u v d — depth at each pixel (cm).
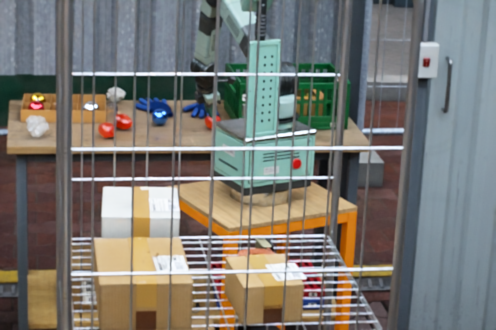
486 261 487.5
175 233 351.2
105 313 319.1
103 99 501.9
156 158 465.3
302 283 327.7
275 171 381.1
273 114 415.8
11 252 590.4
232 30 431.6
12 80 682.8
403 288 454.5
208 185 443.9
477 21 460.6
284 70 421.5
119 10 504.3
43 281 516.1
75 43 505.8
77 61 508.1
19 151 452.6
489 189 478.8
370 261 598.6
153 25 508.8
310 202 432.2
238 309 330.2
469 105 469.8
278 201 428.1
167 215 351.5
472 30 461.4
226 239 409.8
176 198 364.4
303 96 480.5
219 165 430.1
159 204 358.8
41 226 622.5
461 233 484.7
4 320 523.5
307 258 598.7
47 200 656.3
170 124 484.0
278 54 409.9
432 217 479.7
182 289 320.0
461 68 465.1
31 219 630.5
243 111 481.5
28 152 453.2
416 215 479.6
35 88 683.7
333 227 388.1
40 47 504.3
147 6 506.9
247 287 316.8
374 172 693.8
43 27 502.1
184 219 639.3
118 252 336.4
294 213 421.8
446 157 473.2
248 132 412.7
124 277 321.3
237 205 426.6
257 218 416.1
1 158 715.4
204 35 448.9
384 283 569.5
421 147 439.4
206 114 494.5
